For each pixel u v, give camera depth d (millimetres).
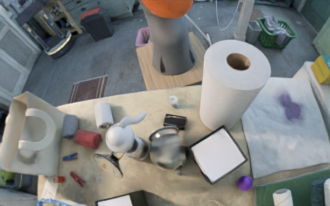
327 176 293
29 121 356
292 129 393
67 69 1977
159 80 709
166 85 693
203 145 324
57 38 2032
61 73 1972
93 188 411
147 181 403
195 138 430
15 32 1681
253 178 367
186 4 375
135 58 1803
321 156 343
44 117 359
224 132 328
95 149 429
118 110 497
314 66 431
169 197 380
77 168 440
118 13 2099
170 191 386
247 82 217
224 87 226
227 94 238
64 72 1964
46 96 1847
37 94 1916
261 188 328
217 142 322
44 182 435
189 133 437
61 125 498
